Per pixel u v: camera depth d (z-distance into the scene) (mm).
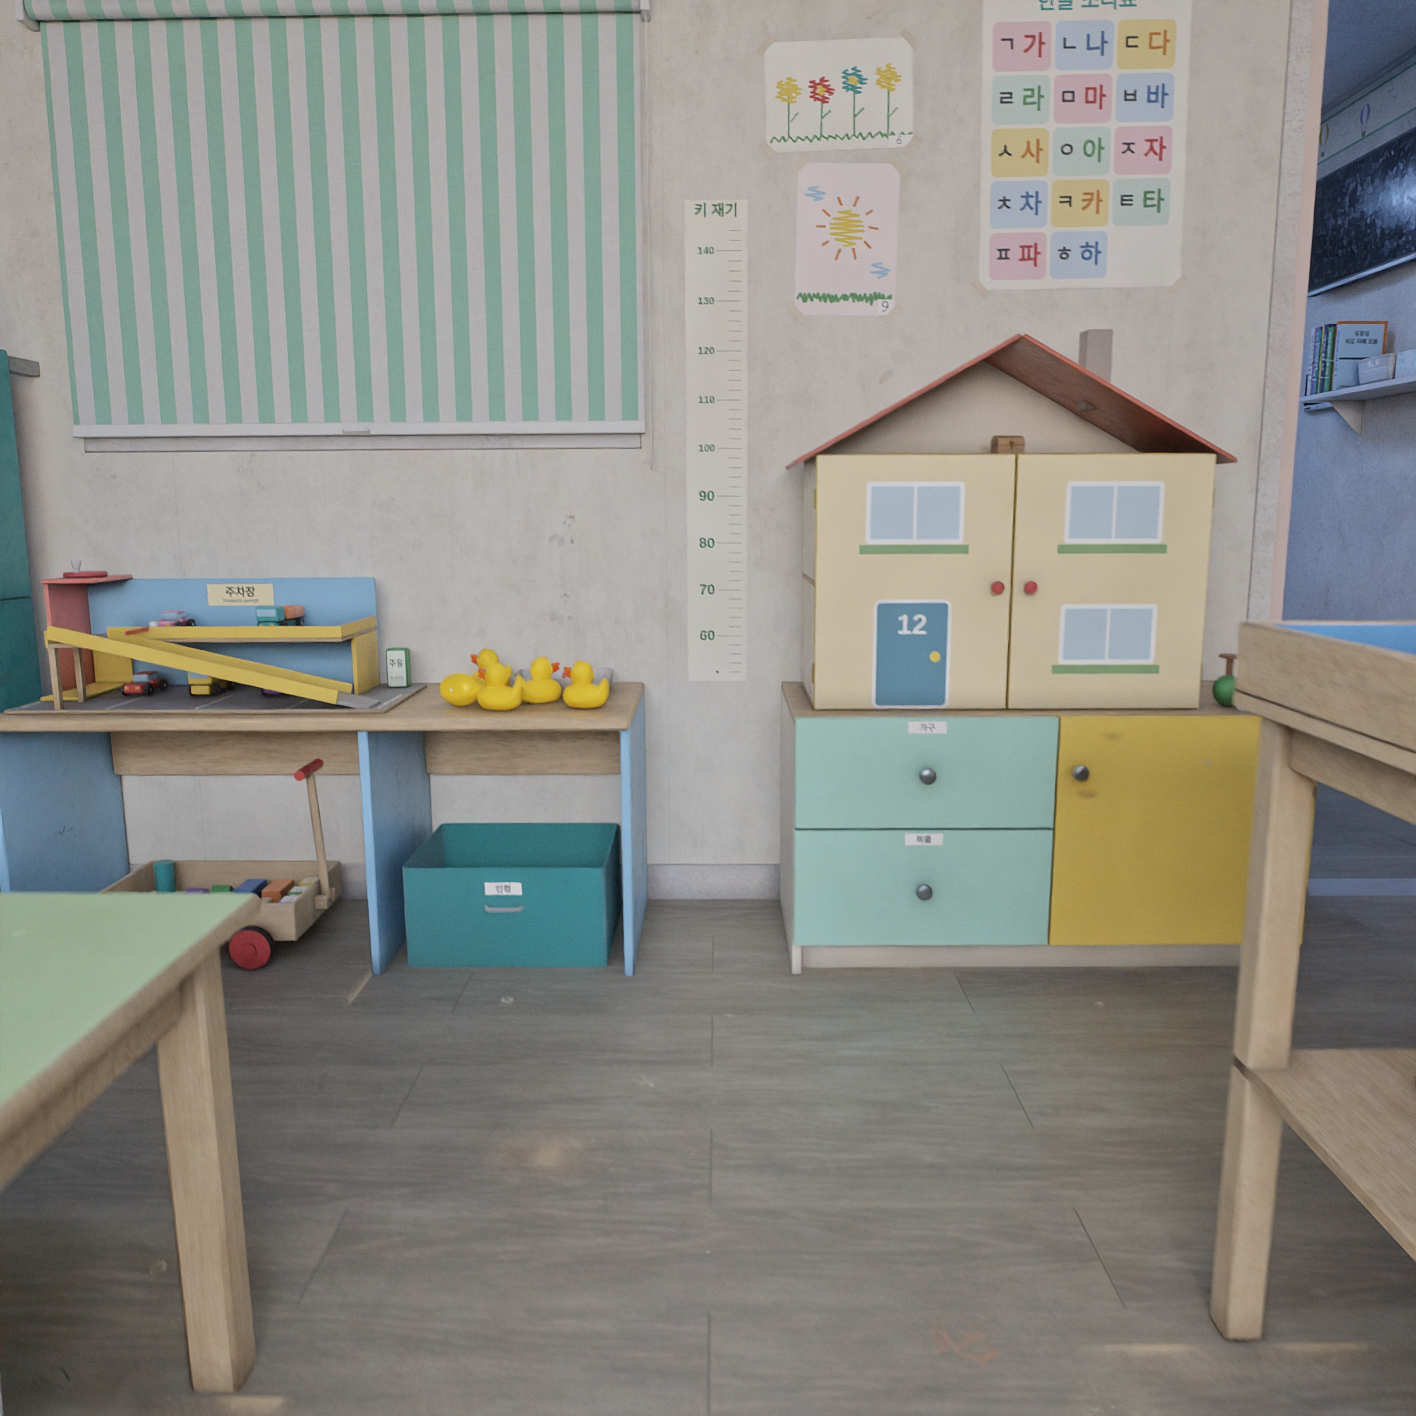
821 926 2114
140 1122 1630
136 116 2287
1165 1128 1605
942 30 2259
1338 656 938
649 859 2565
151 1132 1604
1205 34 2256
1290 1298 1254
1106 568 2063
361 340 2357
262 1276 1300
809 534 2201
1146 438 2193
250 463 2419
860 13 2255
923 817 2076
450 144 2293
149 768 2494
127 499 2434
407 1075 1768
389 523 2439
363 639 2298
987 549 2059
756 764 2524
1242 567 2440
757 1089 1722
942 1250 1343
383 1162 1530
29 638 2352
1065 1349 1181
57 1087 766
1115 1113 1646
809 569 2203
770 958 2227
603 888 2161
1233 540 2430
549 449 2409
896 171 2305
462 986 2100
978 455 2030
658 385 2384
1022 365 2170
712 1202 1440
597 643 2480
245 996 2058
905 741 2052
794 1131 1604
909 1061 1807
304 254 2329
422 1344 1193
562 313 2345
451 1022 1952
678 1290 1276
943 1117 1639
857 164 2303
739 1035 1900
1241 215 2315
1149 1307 1243
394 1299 1262
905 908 2107
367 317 2349
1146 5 2246
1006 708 2121
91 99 2282
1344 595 4250
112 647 2084
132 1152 1553
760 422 2396
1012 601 2076
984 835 2081
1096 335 2156
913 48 2265
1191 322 2353
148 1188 1470
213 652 2400
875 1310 1242
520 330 2351
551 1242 1361
